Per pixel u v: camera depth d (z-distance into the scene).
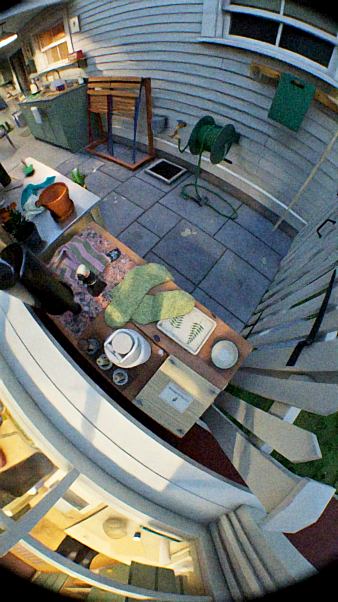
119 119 1.749
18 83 1.608
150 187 1.796
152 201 1.731
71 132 1.809
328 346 0.352
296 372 0.425
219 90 0.919
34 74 1.358
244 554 0.086
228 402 0.650
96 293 0.613
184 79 0.963
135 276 0.645
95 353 0.558
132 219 1.660
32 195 0.784
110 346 0.342
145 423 0.506
